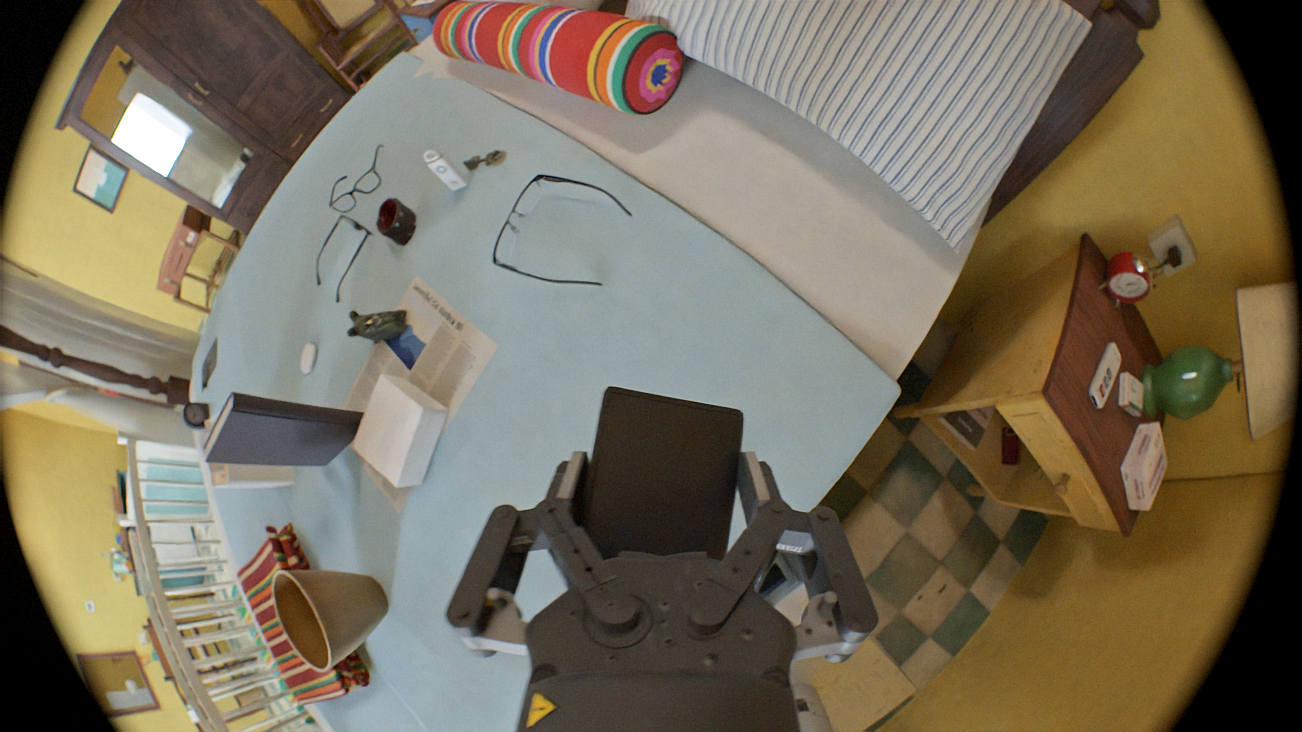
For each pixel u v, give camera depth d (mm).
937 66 253
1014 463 629
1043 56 168
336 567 419
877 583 811
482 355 456
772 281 420
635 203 473
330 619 262
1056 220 412
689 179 476
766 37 348
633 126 517
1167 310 209
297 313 560
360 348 500
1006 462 661
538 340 448
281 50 1058
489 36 486
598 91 447
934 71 259
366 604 339
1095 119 210
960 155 297
